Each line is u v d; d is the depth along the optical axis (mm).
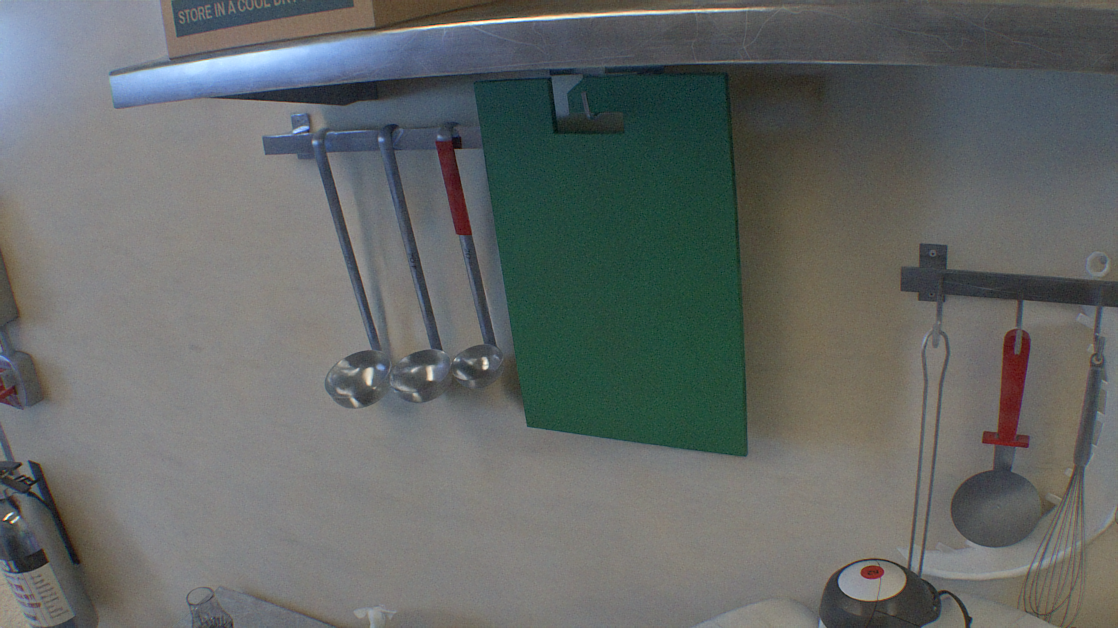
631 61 599
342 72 702
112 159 1325
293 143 1087
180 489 1588
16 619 2852
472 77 999
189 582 1720
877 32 522
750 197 916
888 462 959
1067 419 849
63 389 1663
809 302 931
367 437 1294
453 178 997
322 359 1273
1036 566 908
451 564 1325
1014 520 875
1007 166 789
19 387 1661
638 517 1137
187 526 1630
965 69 773
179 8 761
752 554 1084
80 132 1340
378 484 1324
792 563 1064
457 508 1271
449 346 1161
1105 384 809
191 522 1617
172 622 1840
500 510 1235
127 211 1353
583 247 938
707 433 969
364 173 1114
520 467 1189
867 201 864
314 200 1167
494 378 1063
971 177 809
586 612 1244
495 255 1077
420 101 1039
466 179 1054
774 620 890
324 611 1529
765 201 911
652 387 974
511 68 639
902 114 816
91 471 1737
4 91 1406
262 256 1249
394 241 1134
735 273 878
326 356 1267
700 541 1110
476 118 1017
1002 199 802
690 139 840
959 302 859
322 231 1181
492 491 1228
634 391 986
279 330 1291
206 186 1248
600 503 1154
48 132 1382
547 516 1202
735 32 561
